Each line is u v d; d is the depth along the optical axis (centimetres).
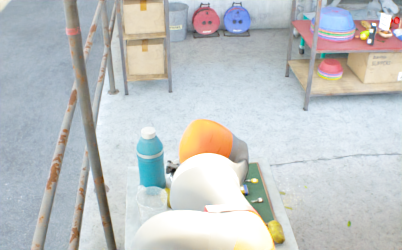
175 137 311.5
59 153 163.1
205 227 65.4
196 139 98.2
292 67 364.6
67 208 253.8
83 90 165.7
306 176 275.7
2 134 316.3
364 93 335.4
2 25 505.3
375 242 228.9
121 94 361.6
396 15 478.2
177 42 446.9
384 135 311.1
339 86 338.2
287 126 321.7
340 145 302.0
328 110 339.4
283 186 268.4
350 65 362.5
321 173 277.8
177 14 428.5
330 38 319.7
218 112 337.8
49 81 383.0
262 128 319.8
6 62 418.4
